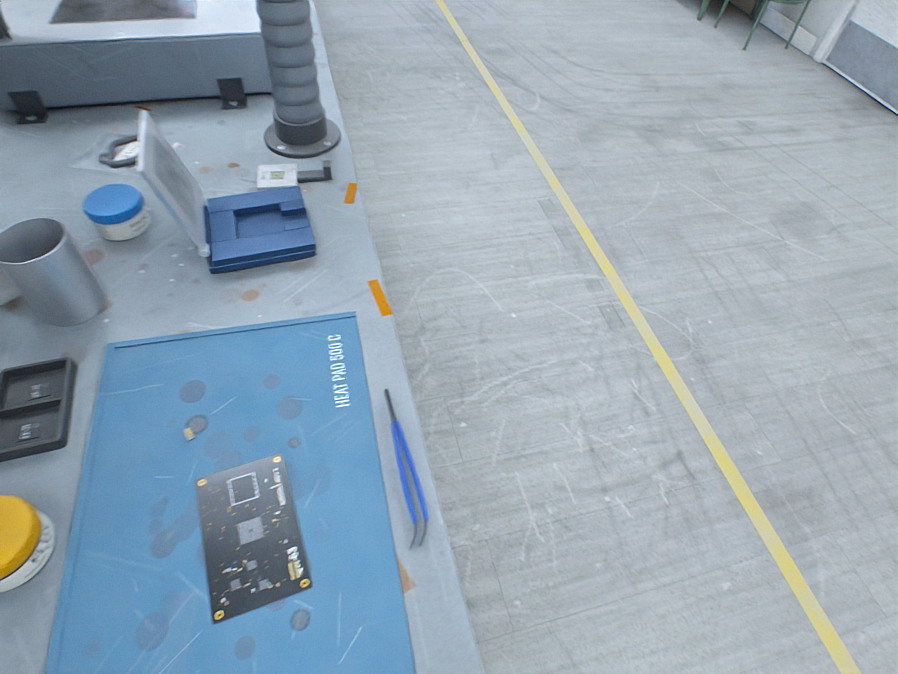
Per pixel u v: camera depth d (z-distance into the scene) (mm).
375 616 318
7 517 308
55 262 393
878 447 1333
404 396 420
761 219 1903
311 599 321
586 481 1217
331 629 312
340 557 338
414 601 327
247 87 668
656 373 1427
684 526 1166
